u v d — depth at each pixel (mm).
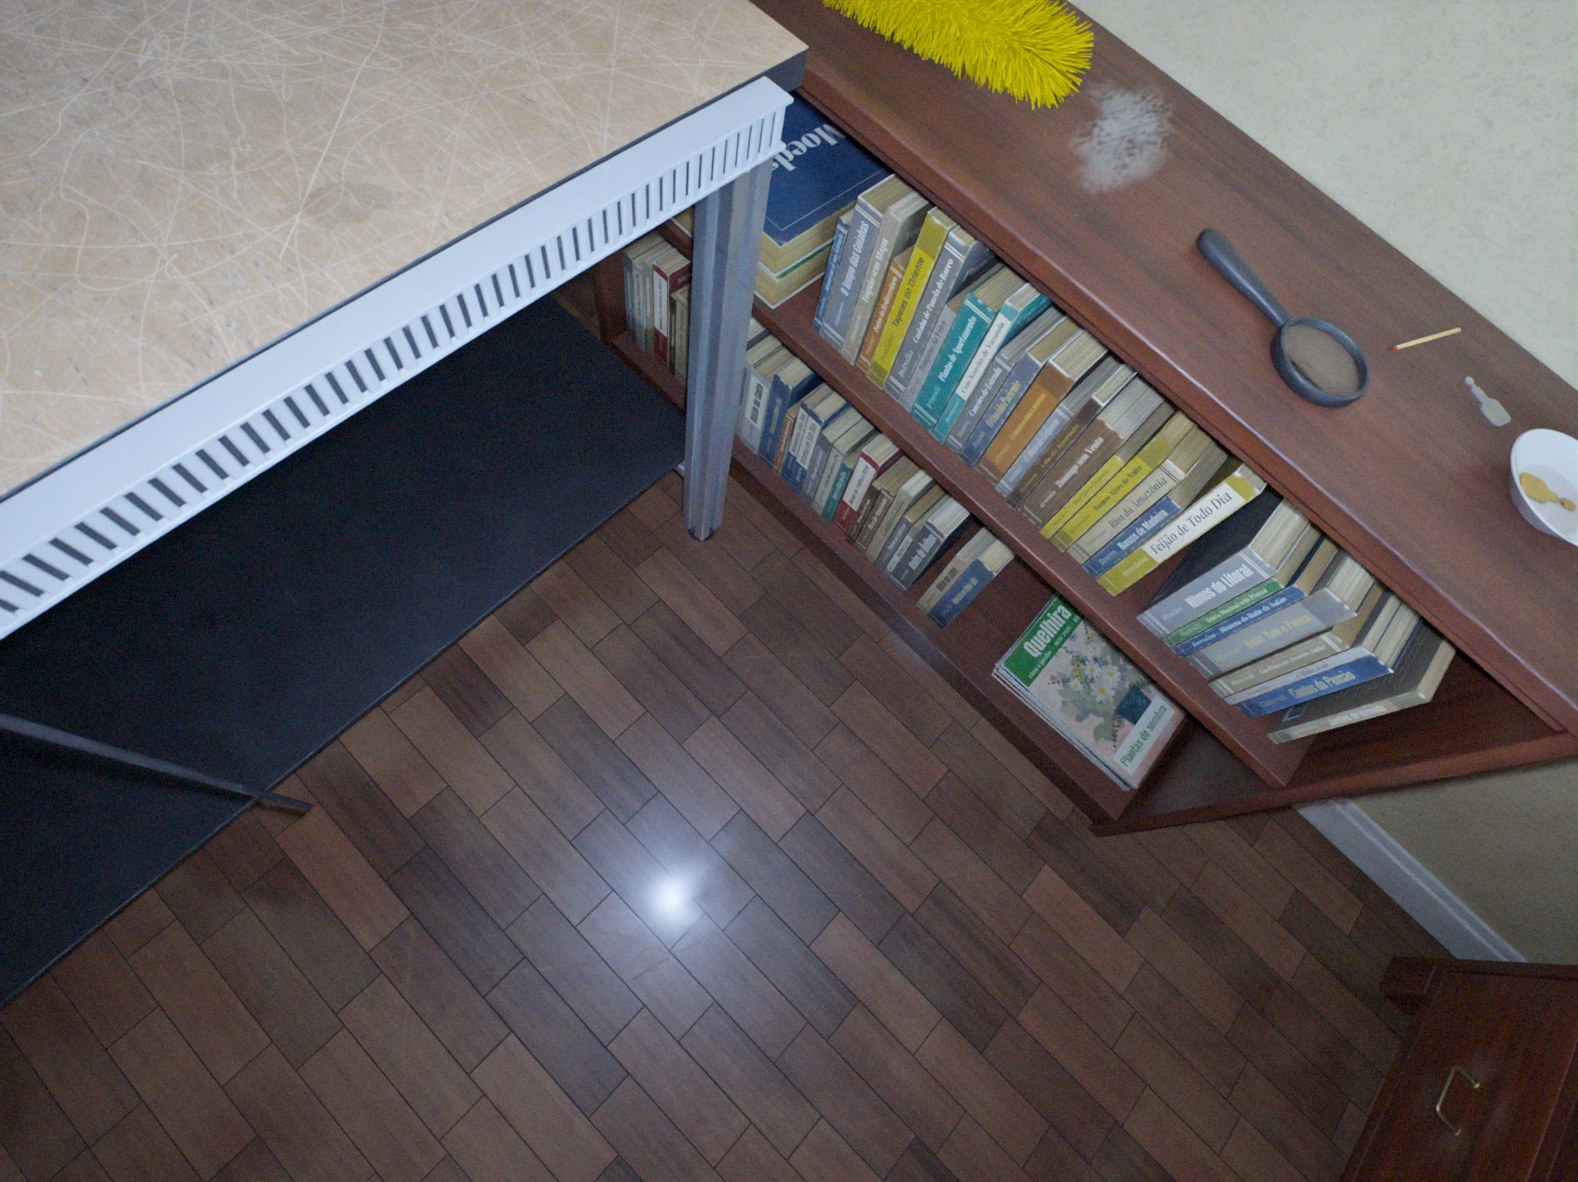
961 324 807
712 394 954
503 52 536
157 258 427
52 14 481
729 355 926
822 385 1146
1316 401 611
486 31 541
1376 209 725
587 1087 1023
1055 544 929
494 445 1097
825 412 1122
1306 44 682
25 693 874
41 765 850
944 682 1334
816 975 1125
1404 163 688
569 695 1215
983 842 1241
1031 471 873
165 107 468
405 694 1172
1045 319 827
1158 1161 1107
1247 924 1264
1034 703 1234
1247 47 714
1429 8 610
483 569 1026
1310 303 664
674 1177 1002
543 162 503
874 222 799
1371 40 649
